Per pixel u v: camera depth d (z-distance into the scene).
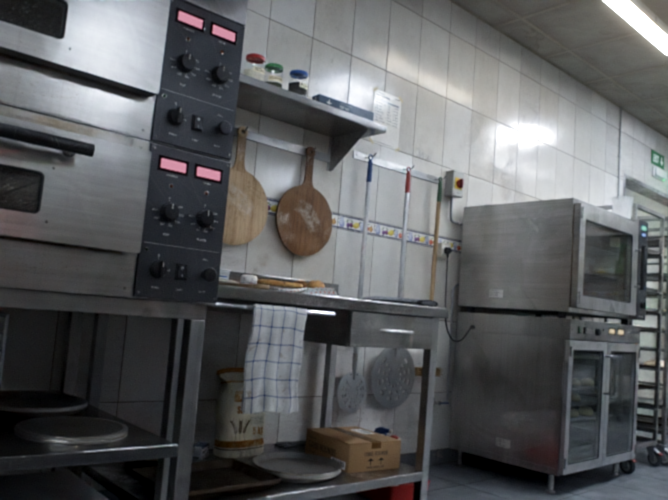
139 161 1.368
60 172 1.255
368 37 3.280
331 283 3.073
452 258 3.701
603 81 4.742
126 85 1.358
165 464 1.746
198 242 1.506
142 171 1.372
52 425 1.527
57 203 1.250
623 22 3.810
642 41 4.034
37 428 1.463
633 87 4.801
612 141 5.143
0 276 1.216
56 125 1.293
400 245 3.406
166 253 1.450
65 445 1.383
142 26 1.378
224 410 2.446
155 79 1.396
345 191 3.147
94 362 2.216
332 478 2.235
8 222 1.189
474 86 3.887
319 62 3.052
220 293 1.842
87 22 1.297
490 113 3.993
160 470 1.751
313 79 3.025
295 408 1.957
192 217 1.496
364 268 3.138
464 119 3.810
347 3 3.185
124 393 2.371
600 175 4.983
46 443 1.384
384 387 3.301
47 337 2.190
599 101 5.006
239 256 2.726
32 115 1.262
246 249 2.751
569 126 4.669
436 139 3.629
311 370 2.978
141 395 2.416
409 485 2.756
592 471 3.683
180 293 1.471
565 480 3.412
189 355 1.519
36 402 1.820
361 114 2.874
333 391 2.956
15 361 2.118
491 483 3.233
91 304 1.365
